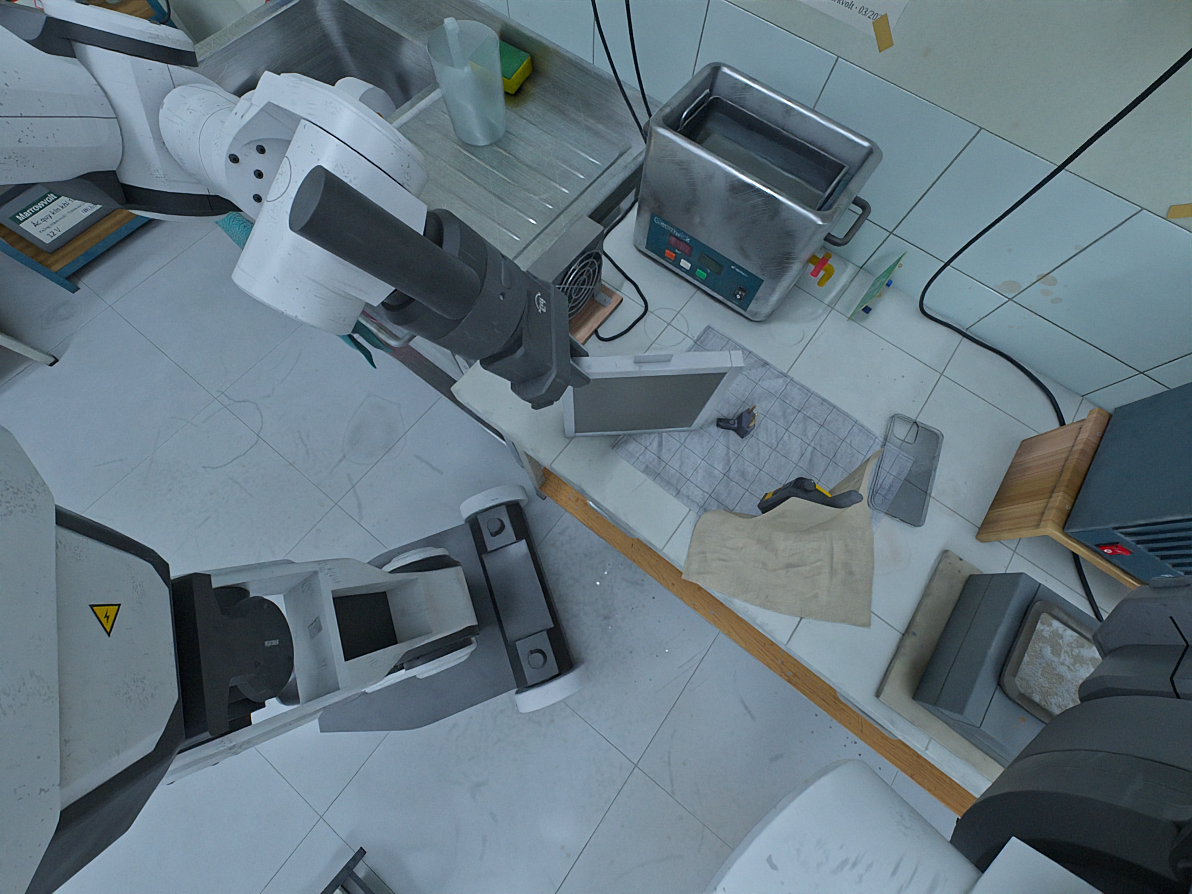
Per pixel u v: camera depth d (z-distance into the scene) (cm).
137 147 33.4
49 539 21.4
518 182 78.3
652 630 132.0
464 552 120.9
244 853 112.7
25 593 19.6
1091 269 57.4
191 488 140.9
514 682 111.4
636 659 129.4
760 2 57.8
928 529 62.6
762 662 114.6
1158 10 40.4
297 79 24.0
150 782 25.9
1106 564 50.8
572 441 65.0
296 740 120.6
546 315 39.0
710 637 131.9
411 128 81.5
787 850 8.9
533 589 116.4
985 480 65.1
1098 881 9.3
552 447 64.6
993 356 71.7
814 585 59.5
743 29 61.0
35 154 28.3
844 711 111.6
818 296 74.3
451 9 86.9
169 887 110.2
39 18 27.9
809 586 59.4
